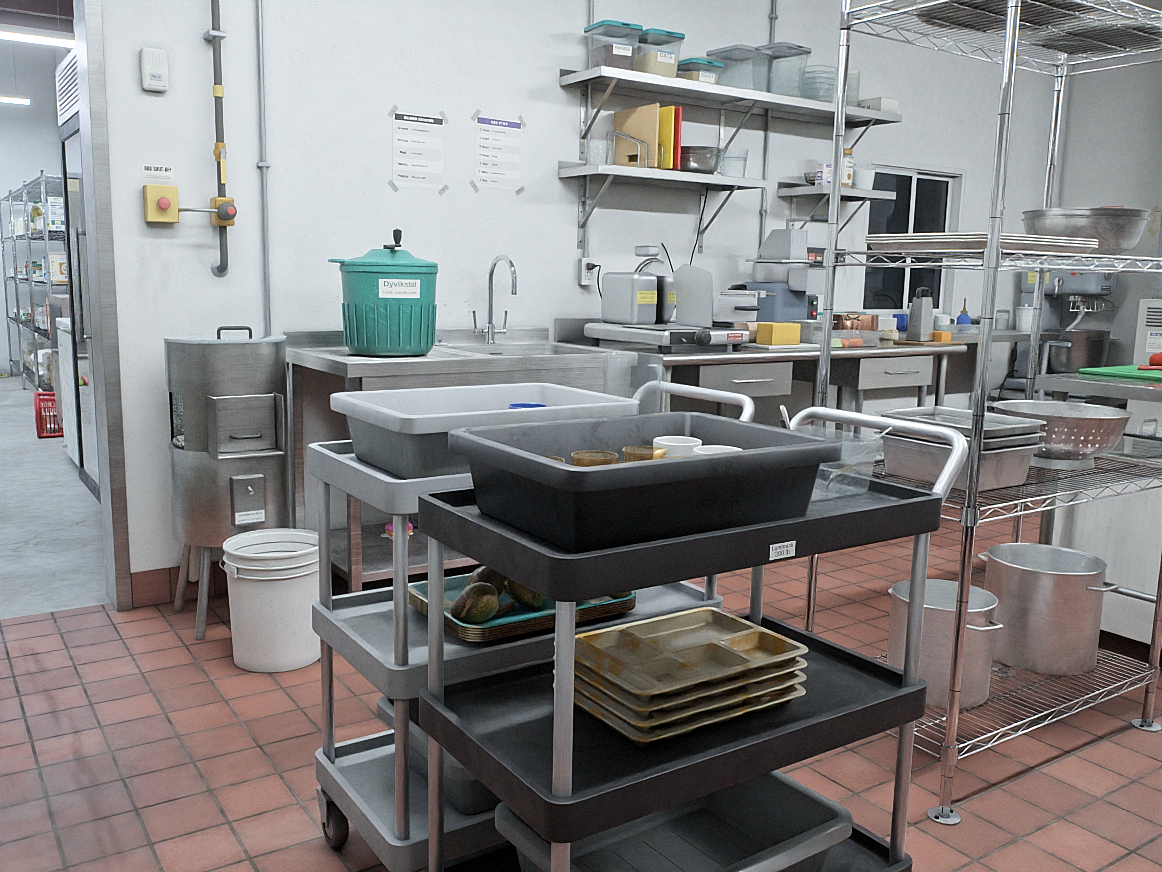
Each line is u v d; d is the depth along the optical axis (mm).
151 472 3462
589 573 1242
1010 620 2666
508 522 1470
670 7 4386
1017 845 2138
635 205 4435
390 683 1705
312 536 3150
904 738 1697
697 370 3833
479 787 1878
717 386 3884
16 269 9209
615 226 4392
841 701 1664
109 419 3351
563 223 4241
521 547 1291
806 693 1693
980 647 2397
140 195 3316
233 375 3129
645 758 1454
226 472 3169
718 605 2088
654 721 1466
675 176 4160
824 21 4905
